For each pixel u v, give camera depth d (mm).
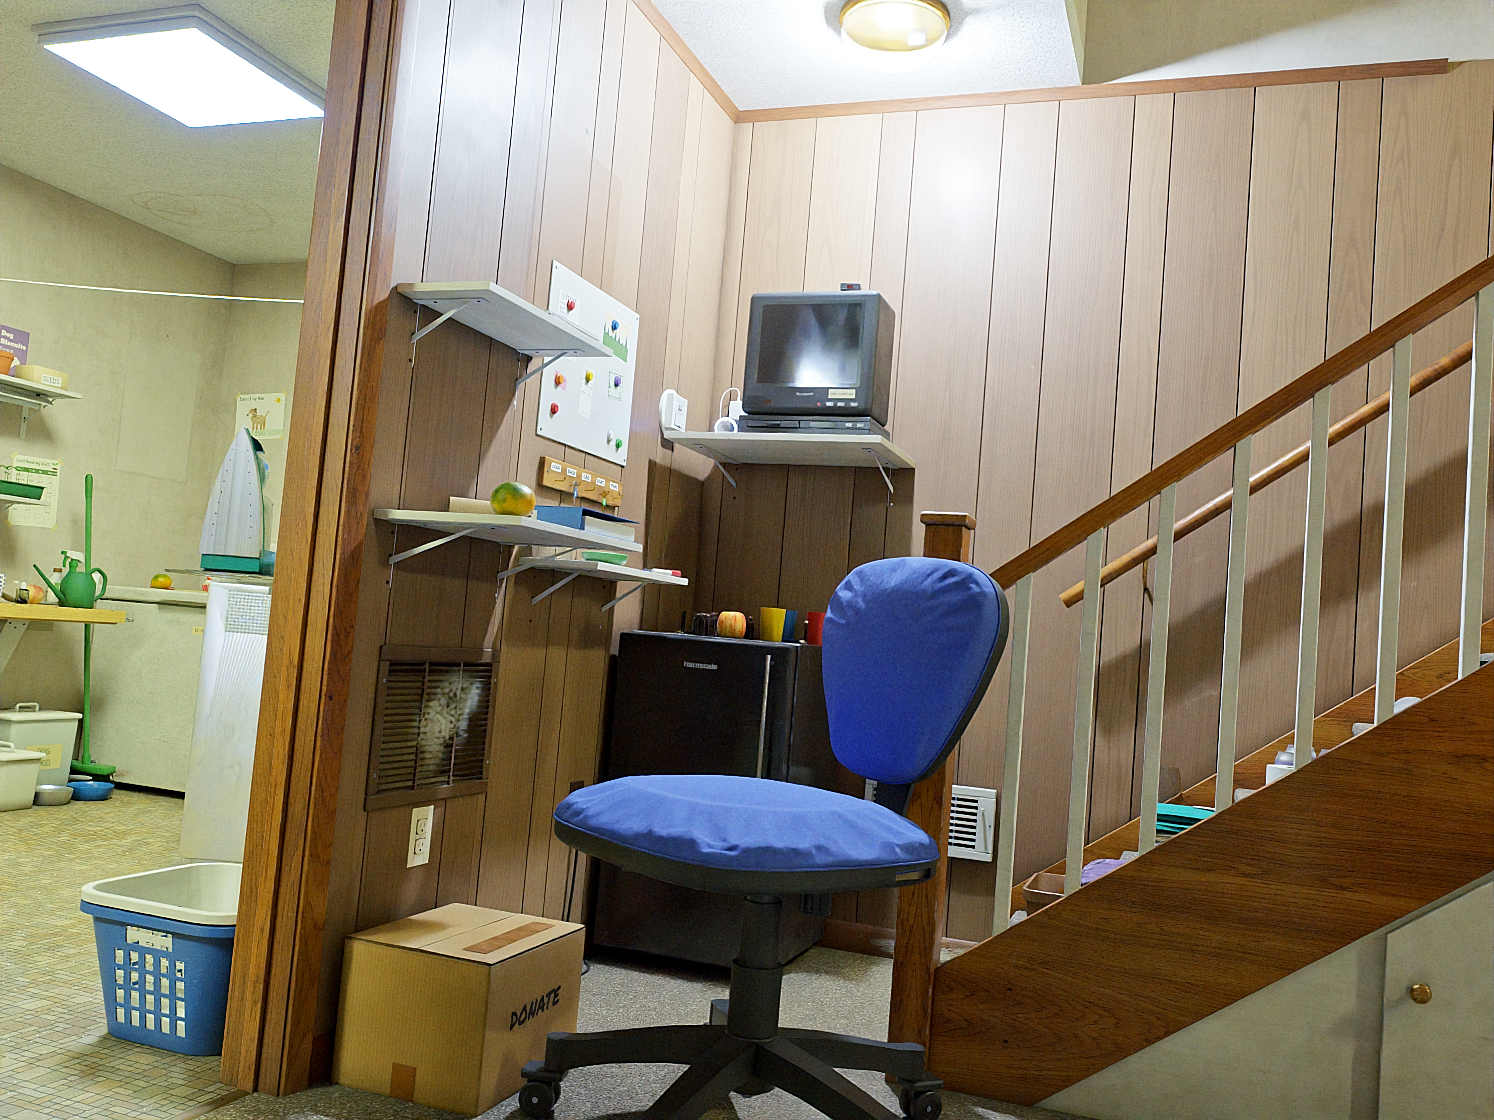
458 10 2412
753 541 3645
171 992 2253
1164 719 3216
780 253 3699
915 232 3563
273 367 5823
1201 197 3303
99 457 5292
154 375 5543
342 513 2166
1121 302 3349
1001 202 3486
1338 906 2197
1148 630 3249
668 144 3350
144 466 5518
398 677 2508
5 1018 2367
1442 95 3127
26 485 4689
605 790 2044
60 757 4894
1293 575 3143
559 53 2782
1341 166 3193
